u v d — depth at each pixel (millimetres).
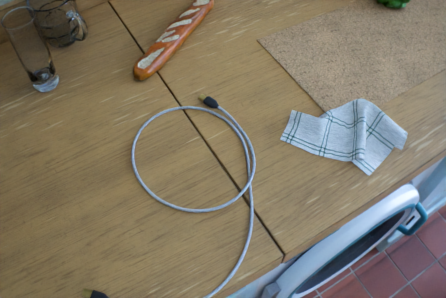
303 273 839
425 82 674
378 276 1396
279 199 552
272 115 632
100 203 549
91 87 666
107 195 556
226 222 534
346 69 684
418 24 758
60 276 491
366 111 598
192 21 723
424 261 1421
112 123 624
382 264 1421
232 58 701
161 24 753
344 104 641
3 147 600
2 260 501
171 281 490
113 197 554
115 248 514
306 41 723
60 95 657
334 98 648
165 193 558
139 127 620
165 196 555
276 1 793
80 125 623
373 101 645
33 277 489
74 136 611
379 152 590
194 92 658
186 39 729
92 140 607
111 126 621
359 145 573
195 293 482
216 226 531
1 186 562
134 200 552
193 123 625
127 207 546
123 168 580
